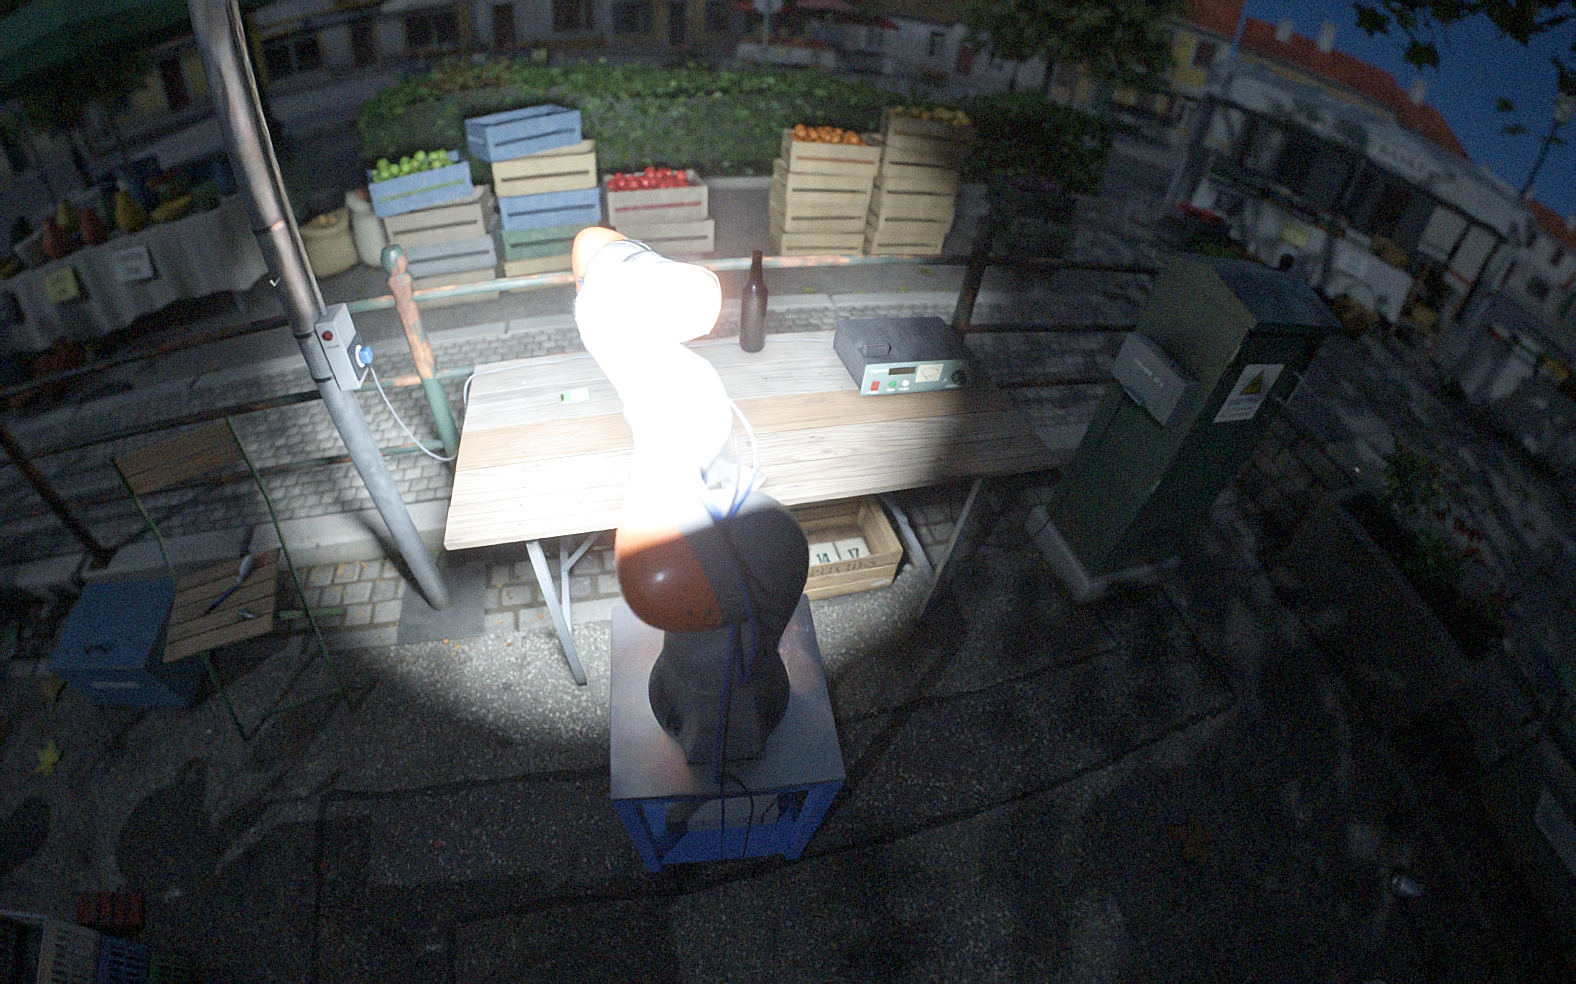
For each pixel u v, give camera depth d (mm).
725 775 797
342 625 1789
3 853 965
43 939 588
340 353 1152
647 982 1167
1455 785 1140
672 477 721
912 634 1909
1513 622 1344
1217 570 2151
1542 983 770
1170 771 1559
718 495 728
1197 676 1799
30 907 897
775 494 1252
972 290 1840
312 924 1136
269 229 927
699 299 871
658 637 1082
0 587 1526
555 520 1169
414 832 1357
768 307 3149
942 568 1714
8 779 1129
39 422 2276
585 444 1332
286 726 1506
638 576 682
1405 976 971
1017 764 1595
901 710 1717
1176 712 1703
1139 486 1680
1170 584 2092
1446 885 1134
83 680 1281
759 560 687
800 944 1251
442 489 2090
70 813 1137
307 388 2513
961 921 1288
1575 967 726
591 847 1391
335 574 1931
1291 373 1387
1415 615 1431
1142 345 1508
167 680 1374
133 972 805
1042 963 1199
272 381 2552
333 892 1206
